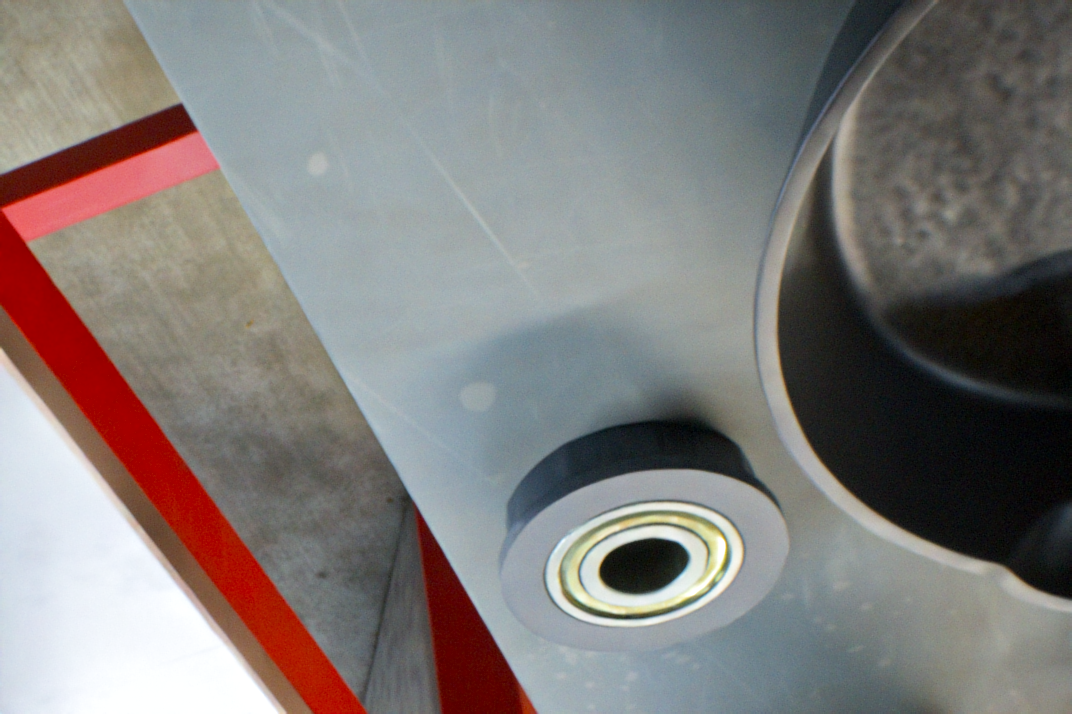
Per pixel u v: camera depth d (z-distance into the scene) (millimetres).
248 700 566
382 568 1901
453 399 343
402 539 1829
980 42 287
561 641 375
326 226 311
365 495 1819
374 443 1766
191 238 1570
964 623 403
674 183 309
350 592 1926
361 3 280
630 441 348
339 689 640
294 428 1744
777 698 419
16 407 470
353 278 320
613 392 344
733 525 352
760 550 358
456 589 948
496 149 302
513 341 333
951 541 332
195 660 550
